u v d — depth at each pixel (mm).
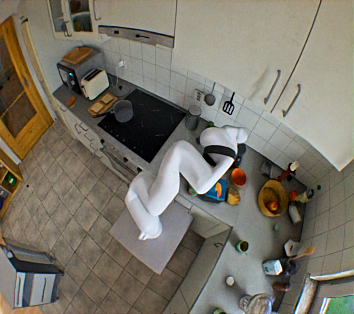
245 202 958
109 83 1472
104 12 622
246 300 494
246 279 699
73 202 1675
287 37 338
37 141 2059
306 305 405
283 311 502
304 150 879
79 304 1027
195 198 953
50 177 1784
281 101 506
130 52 1201
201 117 1299
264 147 1108
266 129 998
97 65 1362
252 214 916
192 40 552
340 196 568
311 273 509
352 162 529
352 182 485
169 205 919
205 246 1367
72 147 2081
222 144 500
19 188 1570
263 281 683
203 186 455
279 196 960
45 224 1436
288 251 770
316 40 272
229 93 997
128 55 1238
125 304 1162
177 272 1427
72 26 818
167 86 1269
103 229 1577
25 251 745
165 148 1119
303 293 458
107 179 1899
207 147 519
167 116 1270
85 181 1844
